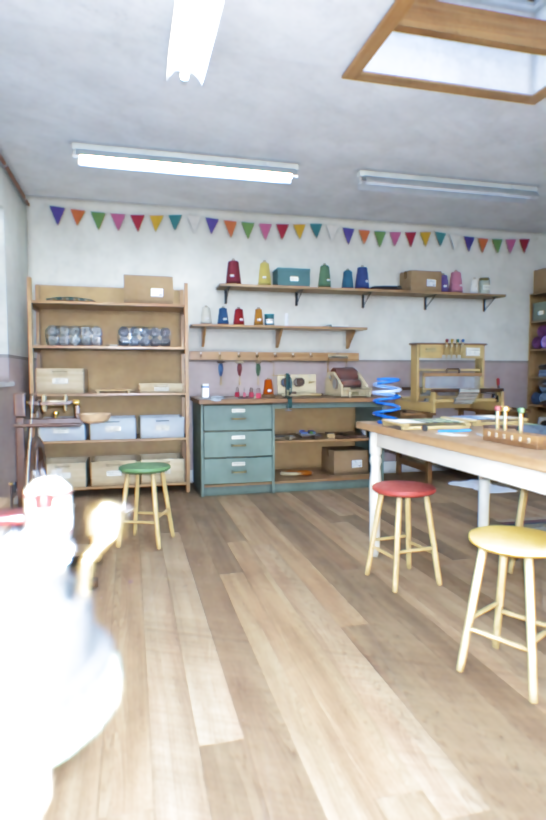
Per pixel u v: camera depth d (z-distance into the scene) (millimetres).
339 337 5484
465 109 3192
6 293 3911
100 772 1420
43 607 352
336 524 3752
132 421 4633
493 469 2047
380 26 2406
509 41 2560
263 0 2259
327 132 3492
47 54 2638
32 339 4391
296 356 5349
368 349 5568
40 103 3114
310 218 5336
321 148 3740
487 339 5894
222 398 4621
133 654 2013
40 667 329
